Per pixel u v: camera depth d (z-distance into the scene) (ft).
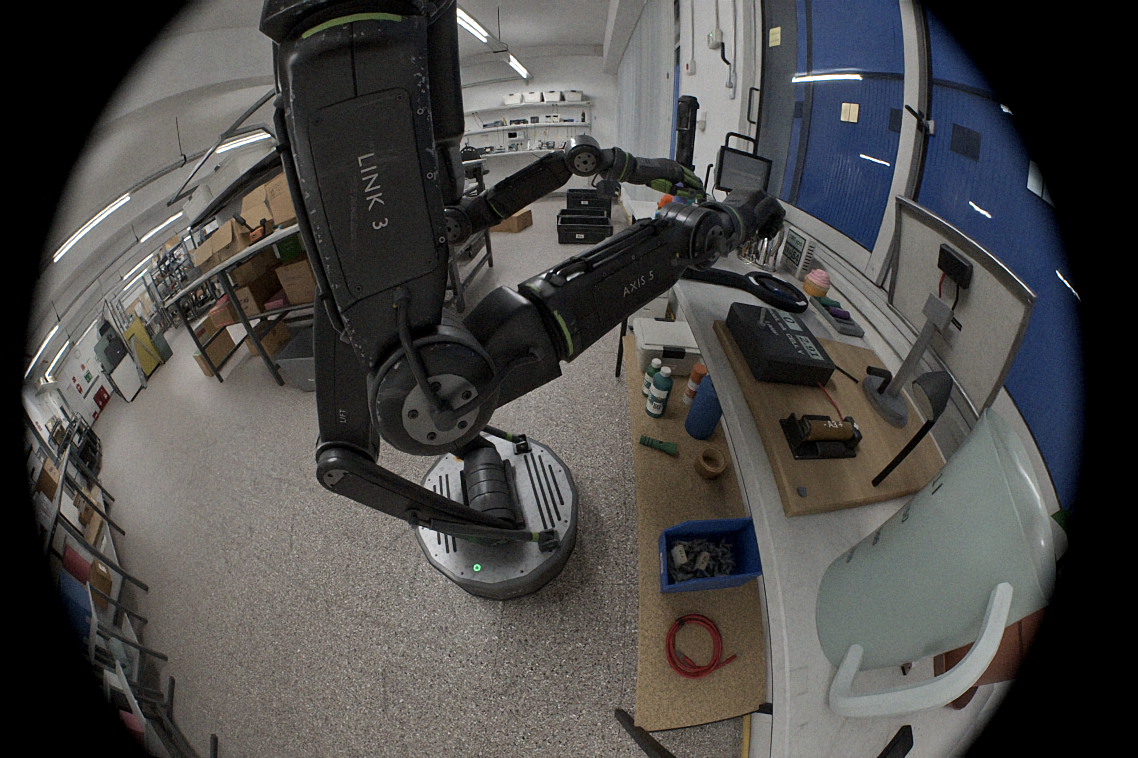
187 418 4.735
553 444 4.276
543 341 0.702
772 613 0.492
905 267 0.628
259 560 2.733
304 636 2.198
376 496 1.517
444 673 2.241
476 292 7.610
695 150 3.913
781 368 0.837
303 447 4.222
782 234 1.453
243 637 1.856
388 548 3.188
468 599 2.839
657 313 5.779
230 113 4.041
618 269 0.741
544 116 13.778
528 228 11.814
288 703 1.487
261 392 5.310
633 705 2.004
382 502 1.572
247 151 2.788
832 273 1.522
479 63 10.889
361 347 0.483
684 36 2.805
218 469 3.712
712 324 1.223
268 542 2.962
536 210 14.460
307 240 0.355
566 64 11.125
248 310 5.261
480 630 2.606
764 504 0.652
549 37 8.830
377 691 1.966
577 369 5.355
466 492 2.746
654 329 3.835
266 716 1.200
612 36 6.057
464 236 1.789
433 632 2.548
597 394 4.924
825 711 0.252
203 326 5.502
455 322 0.656
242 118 1.853
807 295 1.550
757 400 0.842
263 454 4.068
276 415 4.765
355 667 2.106
